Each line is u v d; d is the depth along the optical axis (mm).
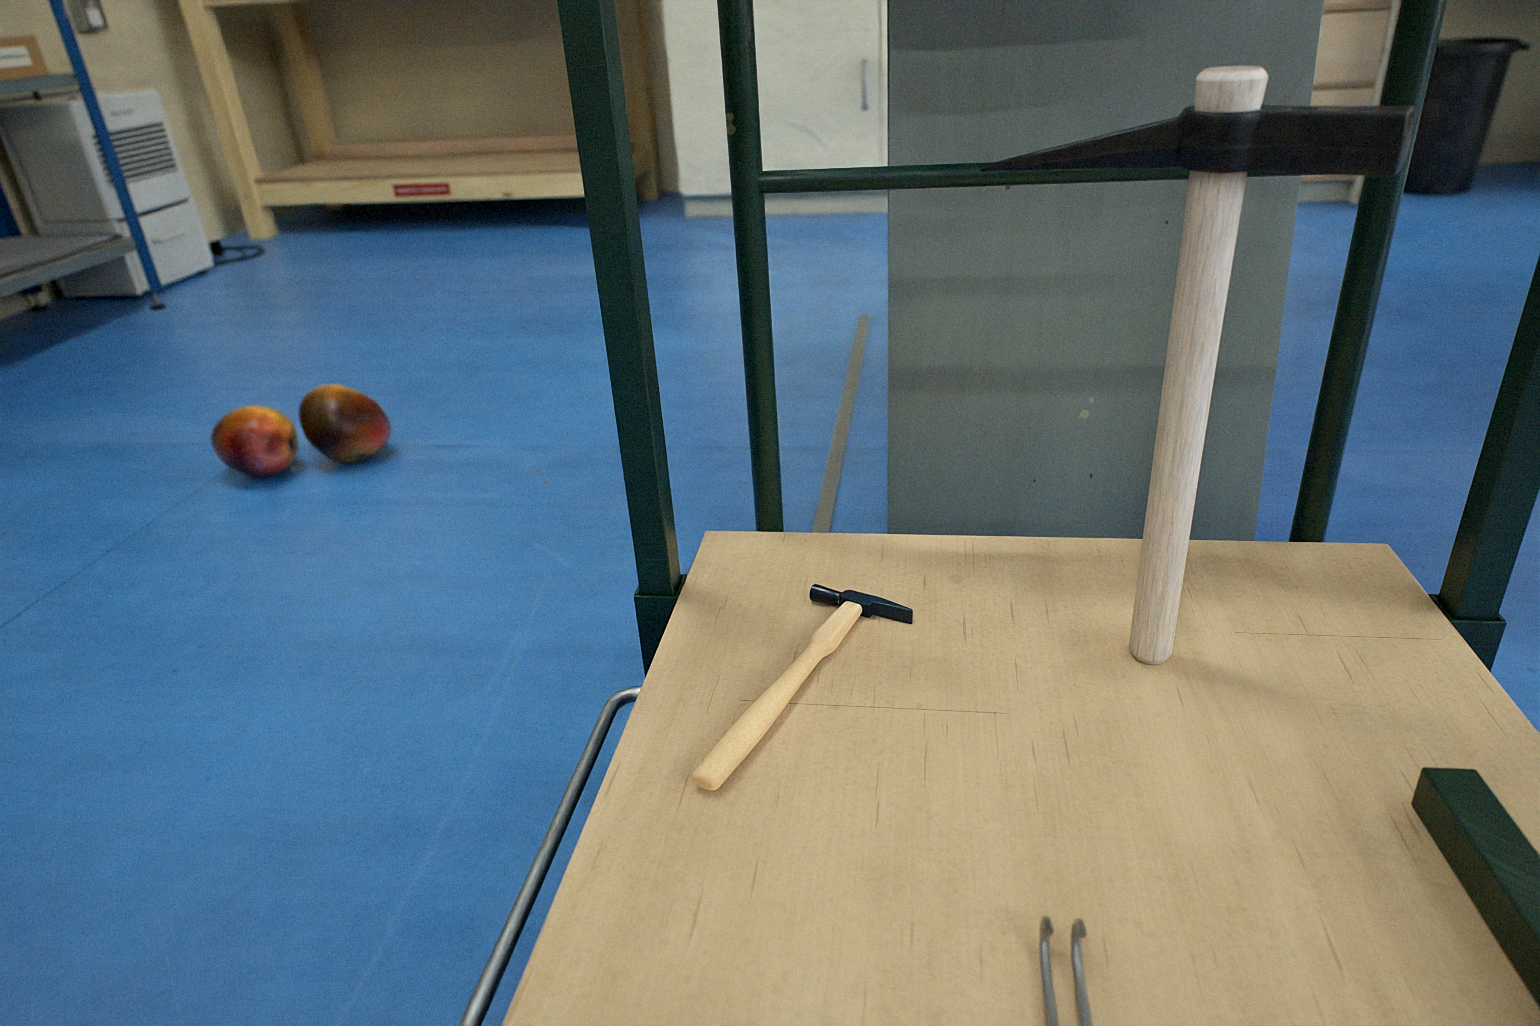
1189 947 525
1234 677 719
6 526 1594
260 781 1030
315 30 3806
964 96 983
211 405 2040
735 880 581
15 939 870
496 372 2123
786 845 602
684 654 781
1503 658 1092
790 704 720
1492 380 1777
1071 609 806
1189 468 660
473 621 1273
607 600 1299
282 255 3271
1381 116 521
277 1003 798
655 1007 512
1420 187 3085
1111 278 1017
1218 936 530
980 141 994
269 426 1645
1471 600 759
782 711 713
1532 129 3399
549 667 1176
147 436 1907
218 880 915
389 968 821
